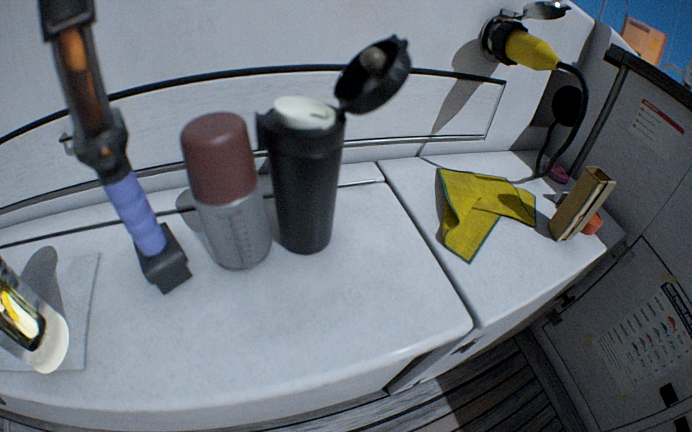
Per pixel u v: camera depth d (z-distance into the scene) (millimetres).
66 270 227
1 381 92
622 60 354
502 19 341
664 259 339
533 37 300
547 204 445
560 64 279
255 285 275
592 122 483
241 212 231
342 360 230
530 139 589
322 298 275
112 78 232
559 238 365
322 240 301
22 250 225
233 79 304
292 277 289
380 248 332
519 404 572
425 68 381
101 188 318
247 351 223
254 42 282
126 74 239
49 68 173
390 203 394
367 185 420
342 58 334
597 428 440
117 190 167
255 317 249
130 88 255
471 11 328
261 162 405
